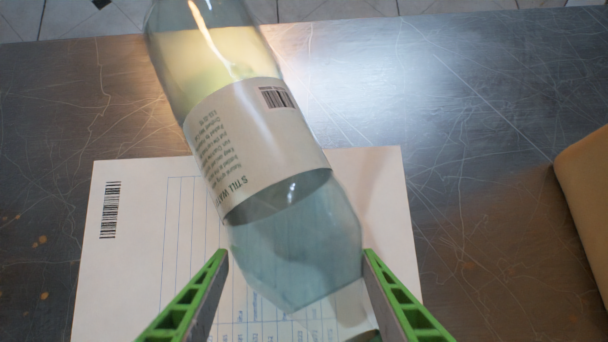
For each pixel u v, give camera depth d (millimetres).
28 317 202
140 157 231
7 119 241
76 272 209
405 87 243
